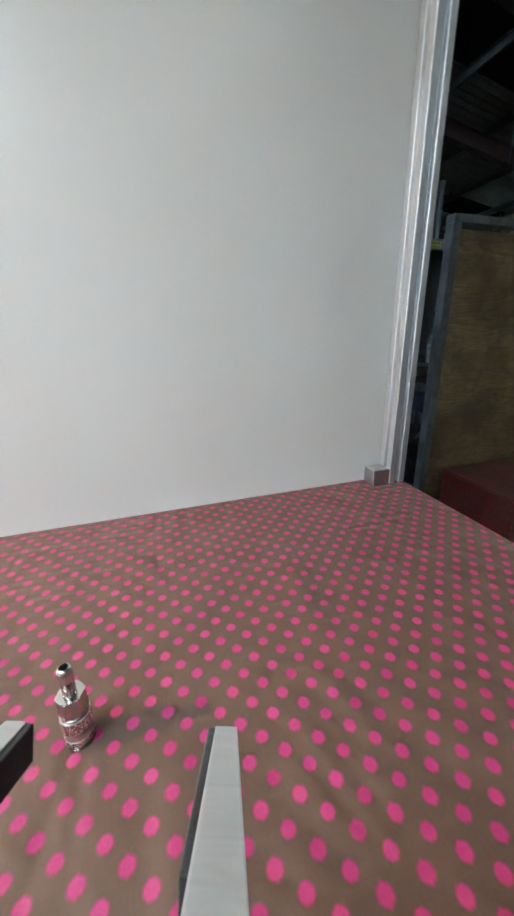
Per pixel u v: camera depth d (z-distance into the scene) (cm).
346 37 52.6
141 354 57.3
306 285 62.0
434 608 41.6
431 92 54.8
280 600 43.5
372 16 52.8
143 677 34.0
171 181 51.4
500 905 19.9
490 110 697.6
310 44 51.5
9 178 46.0
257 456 69.1
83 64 44.9
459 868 21.3
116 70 46.0
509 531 131.7
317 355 66.6
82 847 22.6
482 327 152.9
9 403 53.7
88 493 61.4
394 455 74.4
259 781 25.8
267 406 66.6
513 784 25.2
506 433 177.5
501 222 138.9
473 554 51.5
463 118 733.1
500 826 23.1
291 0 49.3
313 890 20.6
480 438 172.8
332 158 57.0
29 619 41.5
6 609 43.1
